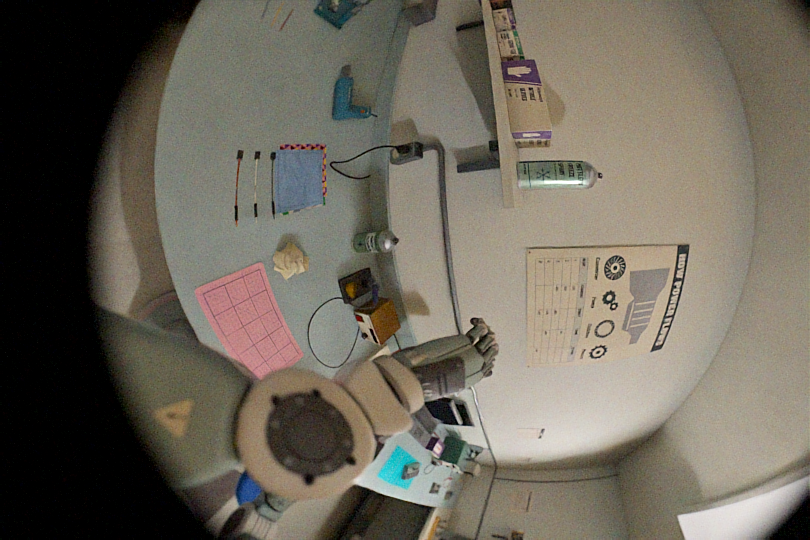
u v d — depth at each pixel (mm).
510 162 310
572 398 647
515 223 552
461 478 876
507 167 312
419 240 628
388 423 54
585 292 543
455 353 124
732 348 314
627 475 535
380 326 532
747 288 306
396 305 687
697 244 409
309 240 369
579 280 541
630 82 348
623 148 430
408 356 105
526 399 695
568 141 469
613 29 272
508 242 567
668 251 450
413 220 618
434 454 624
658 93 324
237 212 139
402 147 484
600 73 371
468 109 504
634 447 687
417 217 613
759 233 246
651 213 449
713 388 332
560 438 753
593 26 293
